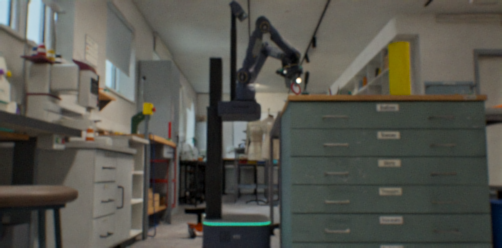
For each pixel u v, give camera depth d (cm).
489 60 595.4
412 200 209.6
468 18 593.4
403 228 208.3
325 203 209.6
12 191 116.4
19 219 227.4
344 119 213.9
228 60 844.6
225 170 1169.7
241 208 704.5
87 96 284.5
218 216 294.0
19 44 287.5
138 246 340.4
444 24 592.9
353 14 598.5
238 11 306.7
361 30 665.6
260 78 1005.0
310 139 213.1
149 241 365.2
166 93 578.4
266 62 859.4
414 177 210.7
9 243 206.7
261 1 553.8
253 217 300.9
